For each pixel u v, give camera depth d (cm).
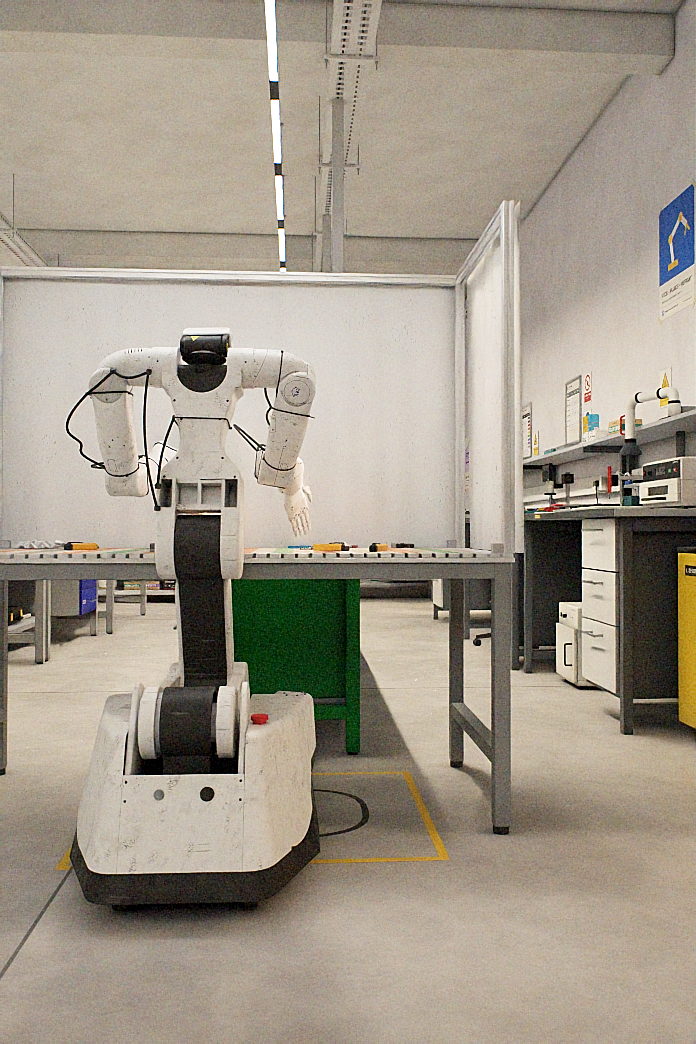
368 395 308.3
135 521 302.6
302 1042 140.2
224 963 165.7
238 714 203.8
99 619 800.1
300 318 307.3
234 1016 147.7
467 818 249.0
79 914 186.8
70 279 302.5
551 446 678.2
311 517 306.9
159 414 304.0
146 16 439.6
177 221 767.1
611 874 208.6
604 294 562.0
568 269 636.4
